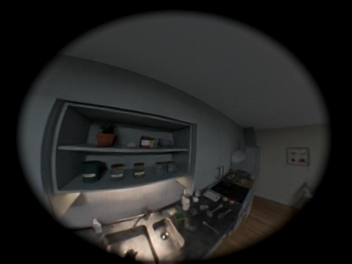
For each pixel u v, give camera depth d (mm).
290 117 699
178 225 454
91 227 279
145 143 479
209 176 625
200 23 112
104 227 323
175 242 325
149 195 627
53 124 175
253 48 160
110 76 291
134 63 301
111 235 283
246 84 390
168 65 327
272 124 1140
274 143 1379
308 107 383
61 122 201
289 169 1005
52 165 165
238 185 1104
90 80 241
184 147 640
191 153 584
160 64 320
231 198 748
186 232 379
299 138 942
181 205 736
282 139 1237
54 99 156
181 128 715
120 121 523
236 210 567
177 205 739
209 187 1129
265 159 1494
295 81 225
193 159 556
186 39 180
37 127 126
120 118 447
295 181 836
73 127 280
